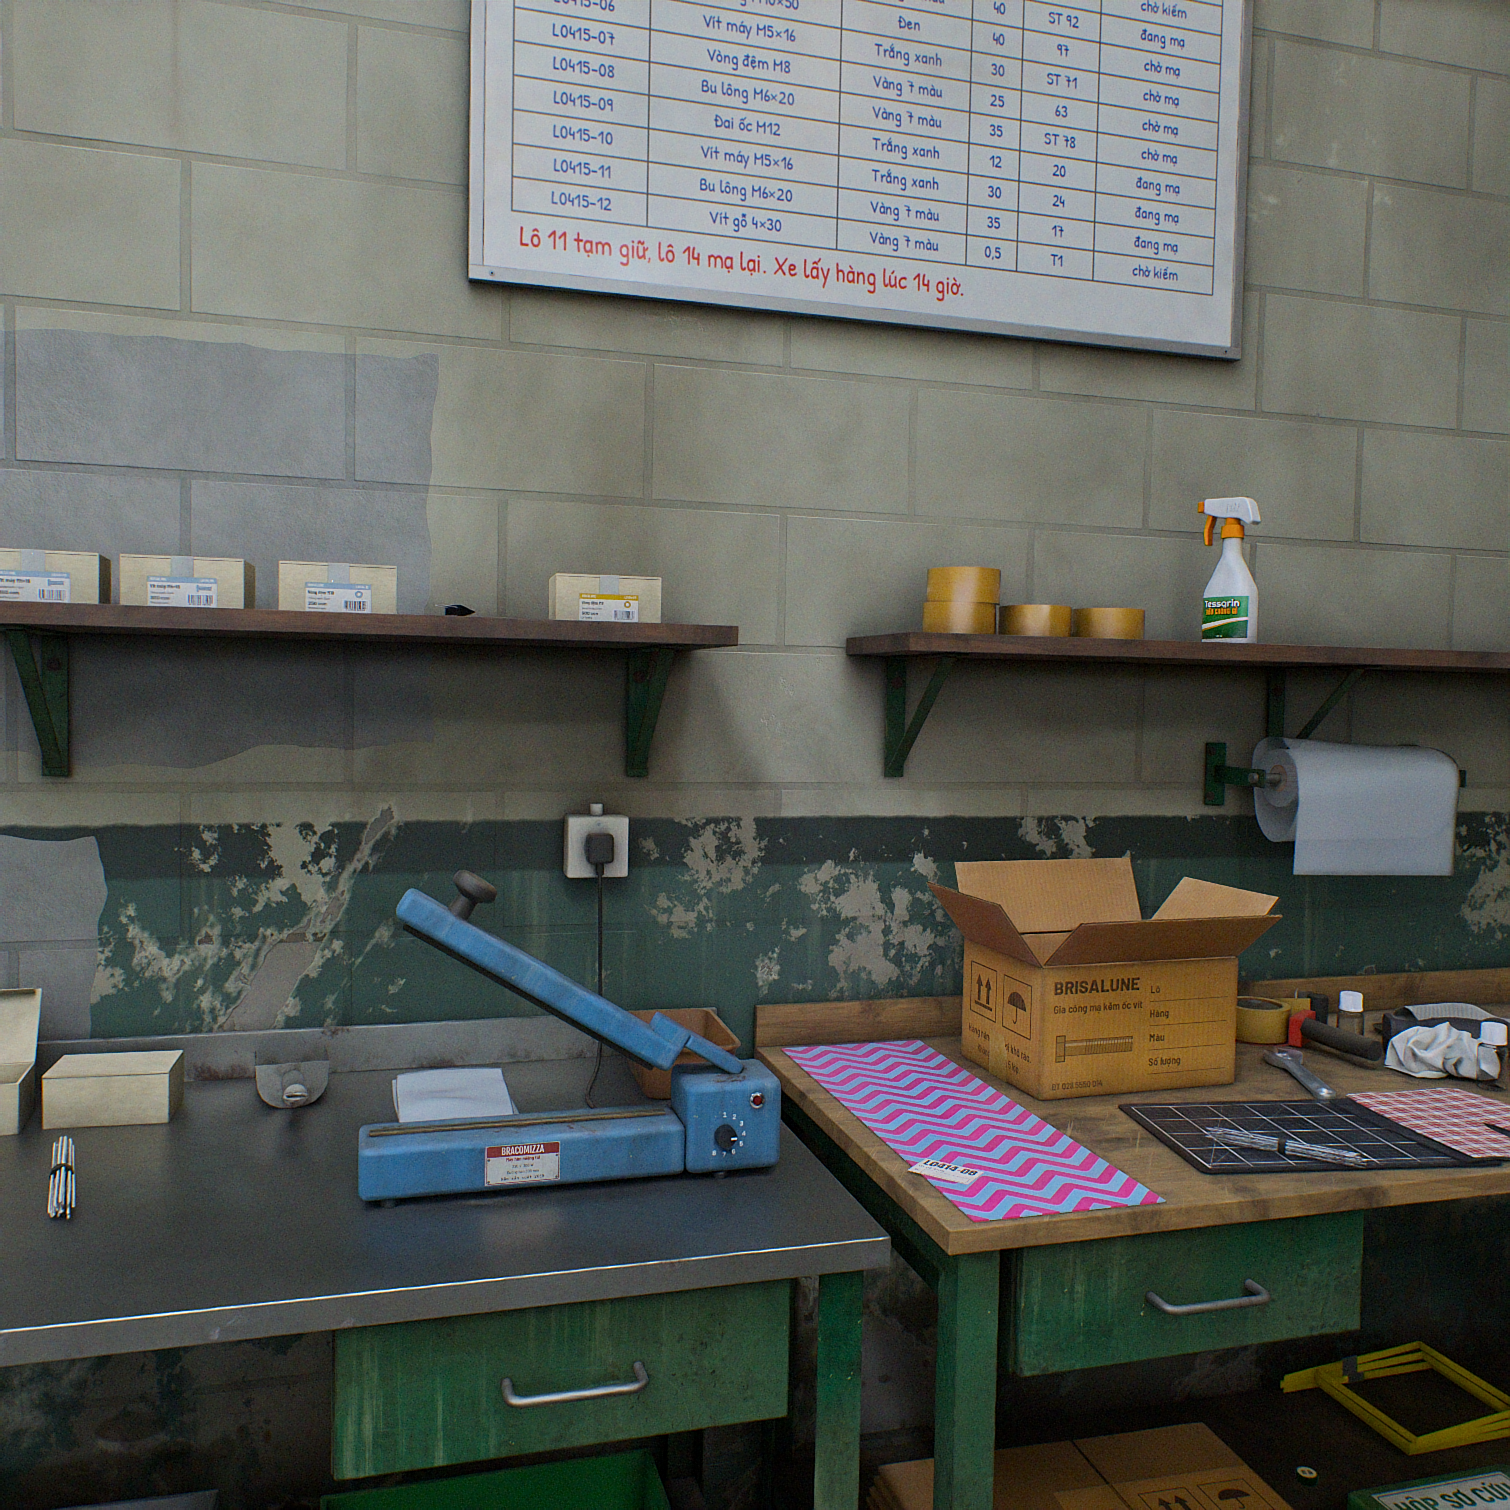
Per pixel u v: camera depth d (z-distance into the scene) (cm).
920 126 191.2
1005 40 194.3
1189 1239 137.2
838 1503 127.1
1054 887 194.6
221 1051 170.2
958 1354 130.0
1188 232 204.5
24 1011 158.6
